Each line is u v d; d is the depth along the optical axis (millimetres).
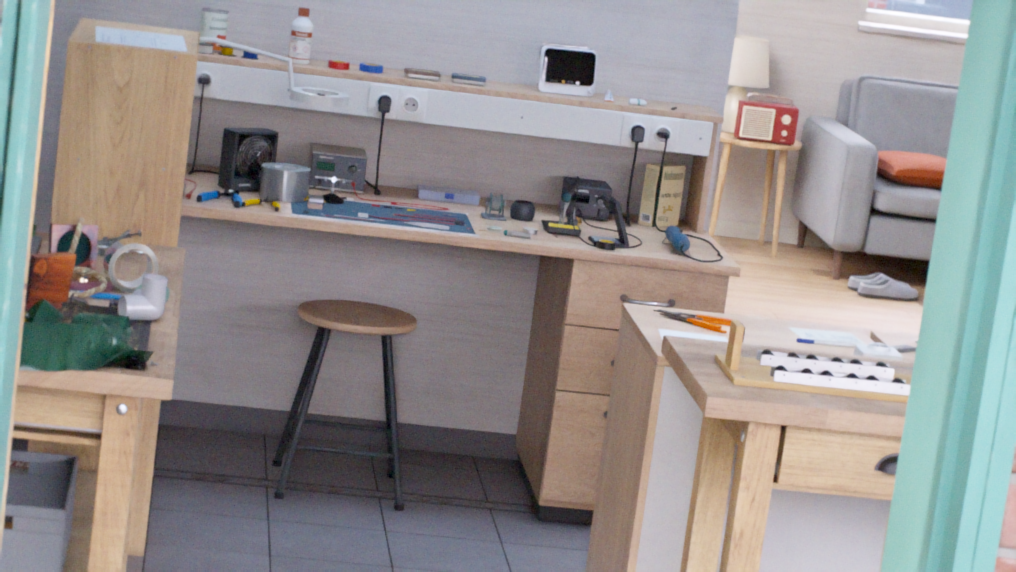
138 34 6402
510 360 7672
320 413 7645
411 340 7630
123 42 6205
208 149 7459
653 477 5571
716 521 5470
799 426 5005
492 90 7286
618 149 7582
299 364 7609
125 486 5062
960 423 2534
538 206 7530
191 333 7559
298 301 7573
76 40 6128
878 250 11371
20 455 5563
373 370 7636
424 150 7524
